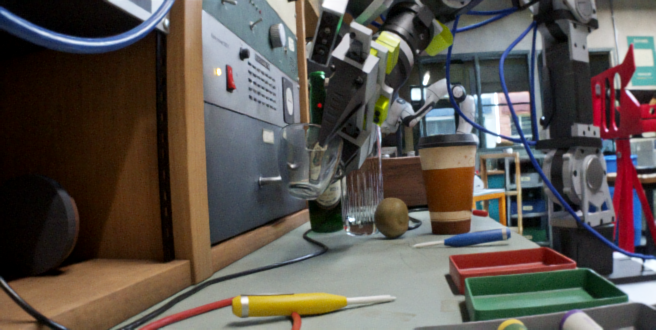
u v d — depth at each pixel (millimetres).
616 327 193
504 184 5147
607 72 1494
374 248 526
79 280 300
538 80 5206
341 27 511
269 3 716
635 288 535
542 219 5187
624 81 1363
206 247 408
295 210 806
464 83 9319
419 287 335
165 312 301
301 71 907
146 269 342
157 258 387
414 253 475
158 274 327
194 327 268
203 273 398
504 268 358
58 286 279
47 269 310
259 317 287
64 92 406
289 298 278
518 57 9099
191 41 397
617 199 1909
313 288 357
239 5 572
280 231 677
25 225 308
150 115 389
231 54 538
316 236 664
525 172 5228
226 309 307
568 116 613
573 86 599
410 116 3241
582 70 600
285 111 777
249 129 583
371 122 499
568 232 605
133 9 325
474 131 9185
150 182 389
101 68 399
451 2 532
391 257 463
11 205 308
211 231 447
